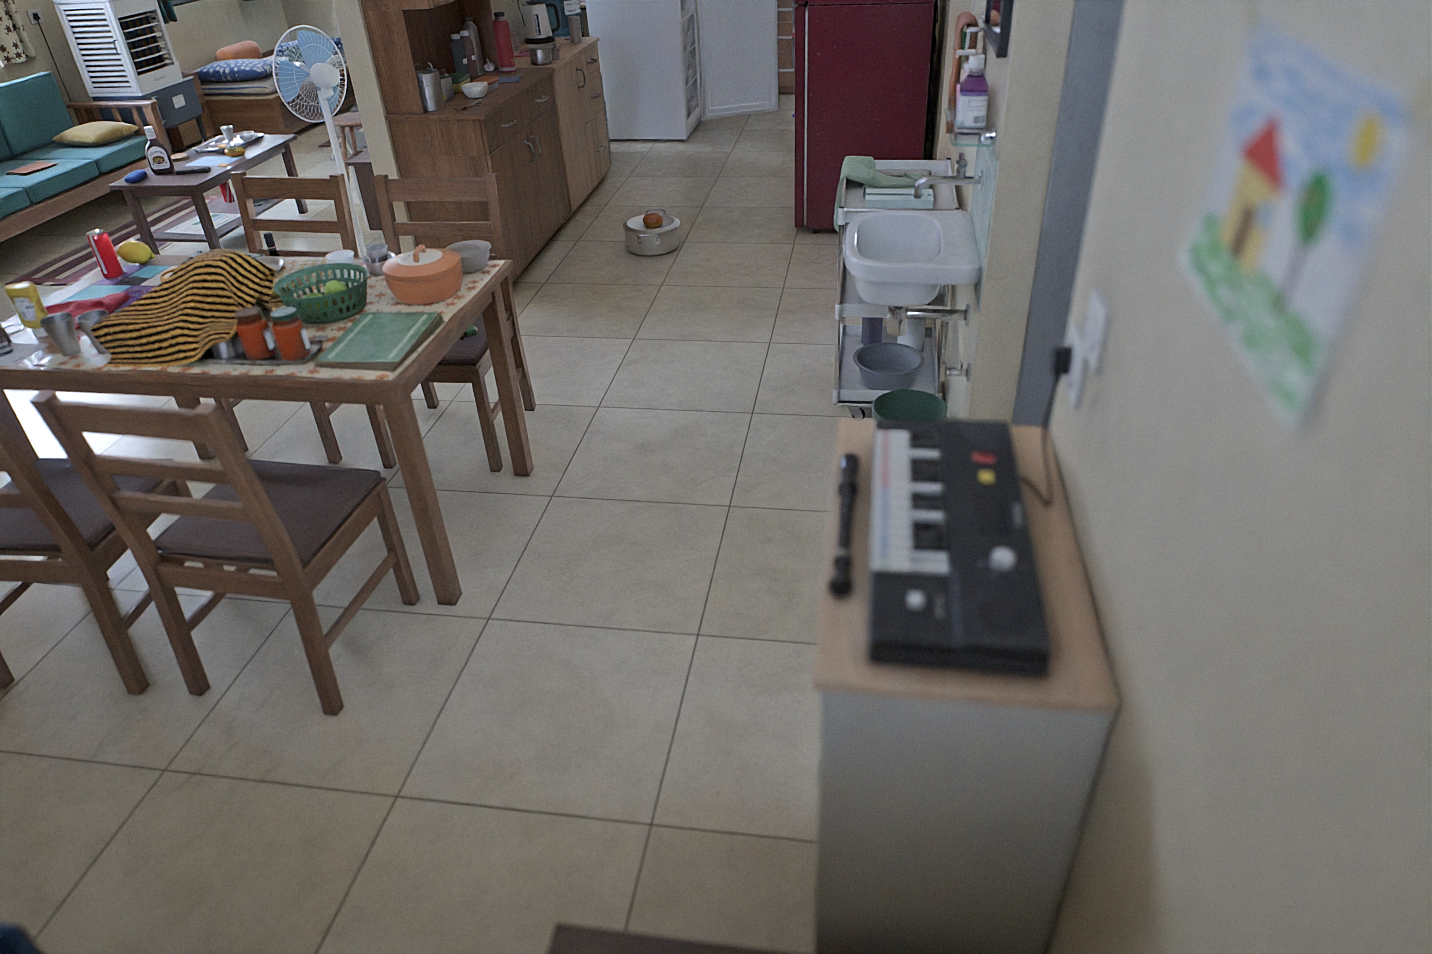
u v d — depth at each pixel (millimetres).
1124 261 1084
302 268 2868
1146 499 956
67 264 5195
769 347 3976
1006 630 1026
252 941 1861
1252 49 733
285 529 2269
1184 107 895
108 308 2628
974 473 1281
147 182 4855
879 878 1247
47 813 2135
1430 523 475
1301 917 586
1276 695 639
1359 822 526
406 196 3190
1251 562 692
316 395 2344
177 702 2410
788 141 6716
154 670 2510
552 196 5008
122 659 2376
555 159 5024
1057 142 2154
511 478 3219
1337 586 565
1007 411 2615
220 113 7209
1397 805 490
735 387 3695
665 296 4473
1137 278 1028
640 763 2193
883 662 1052
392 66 4007
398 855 2013
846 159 3428
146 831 2086
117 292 2787
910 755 1102
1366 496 538
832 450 3285
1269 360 663
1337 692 558
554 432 3464
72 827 2101
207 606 2429
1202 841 757
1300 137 642
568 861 1985
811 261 4772
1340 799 548
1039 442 1435
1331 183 595
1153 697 901
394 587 2760
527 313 4374
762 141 6744
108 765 2246
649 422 3496
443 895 1930
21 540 2276
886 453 1344
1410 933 472
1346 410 565
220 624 2654
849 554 1196
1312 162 623
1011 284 2409
